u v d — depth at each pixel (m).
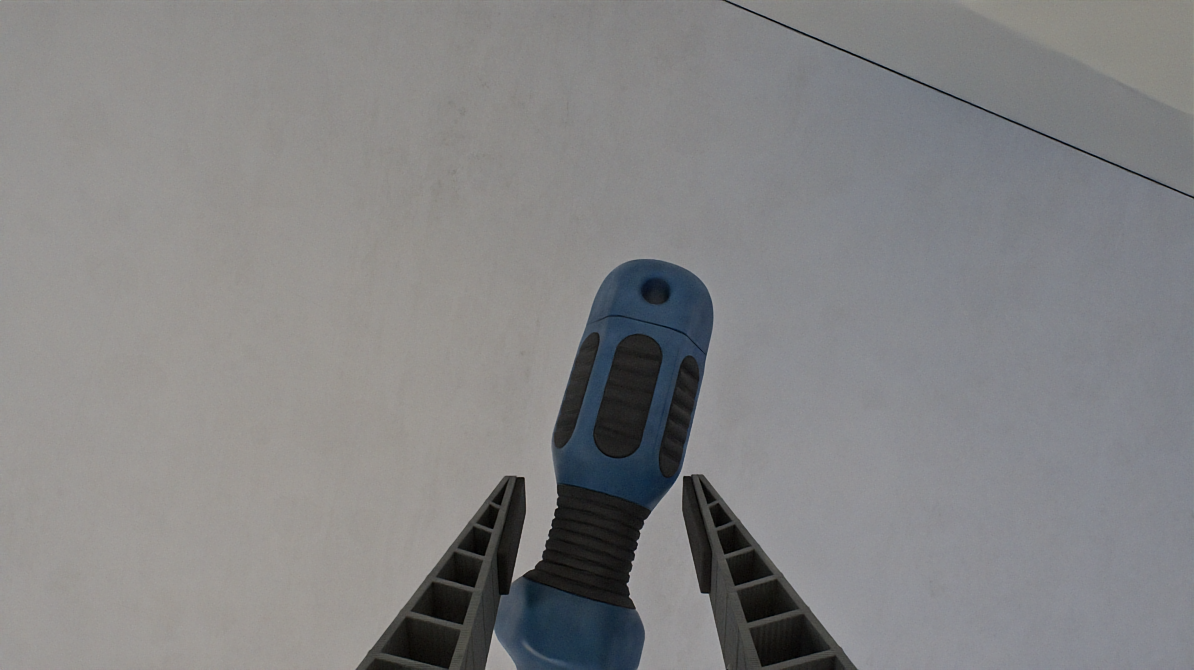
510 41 0.377
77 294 0.381
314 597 0.406
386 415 0.396
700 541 0.131
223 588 0.403
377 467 0.399
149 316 0.384
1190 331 0.413
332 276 0.387
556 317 0.395
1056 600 0.428
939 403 0.411
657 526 0.411
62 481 0.392
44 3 0.365
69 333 0.383
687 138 0.387
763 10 0.375
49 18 0.365
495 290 0.391
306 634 0.408
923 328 0.405
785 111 0.388
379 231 0.385
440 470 0.401
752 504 0.412
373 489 0.401
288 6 0.370
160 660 0.406
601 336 0.155
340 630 0.409
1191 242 0.407
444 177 0.383
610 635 0.131
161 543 0.398
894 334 0.405
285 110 0.376
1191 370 0.415
